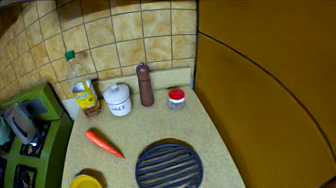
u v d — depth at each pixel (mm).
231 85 326
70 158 322
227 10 252
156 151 362
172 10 409
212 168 305
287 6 91
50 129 453
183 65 572
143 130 425
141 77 430
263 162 208
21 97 358
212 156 334
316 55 72
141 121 456
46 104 430
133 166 323
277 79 169
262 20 162
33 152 330
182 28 462
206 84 483
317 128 80
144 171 296
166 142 385
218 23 311
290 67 133
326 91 63
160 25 440
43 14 262
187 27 462
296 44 107
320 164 53
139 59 512
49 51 373
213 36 359
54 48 375
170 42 492
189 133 407
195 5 404
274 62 168
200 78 528
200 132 406
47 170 294
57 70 438
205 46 426
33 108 415
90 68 482
